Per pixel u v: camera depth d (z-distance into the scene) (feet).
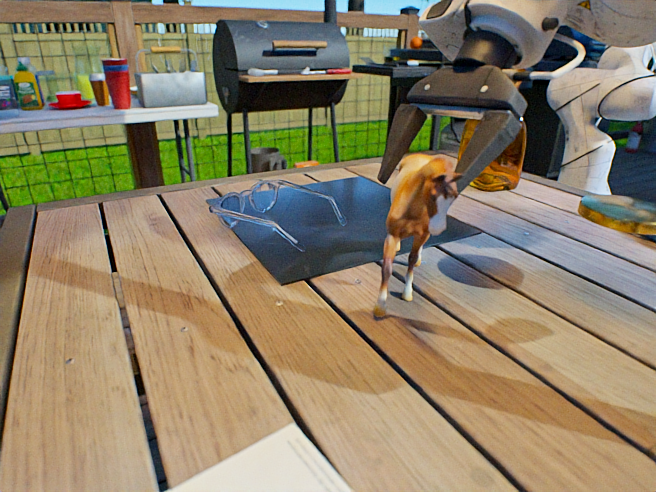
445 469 0.834
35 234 1.845
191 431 0.912
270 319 1.290
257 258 1.643
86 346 1.163
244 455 0.856
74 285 1.456
